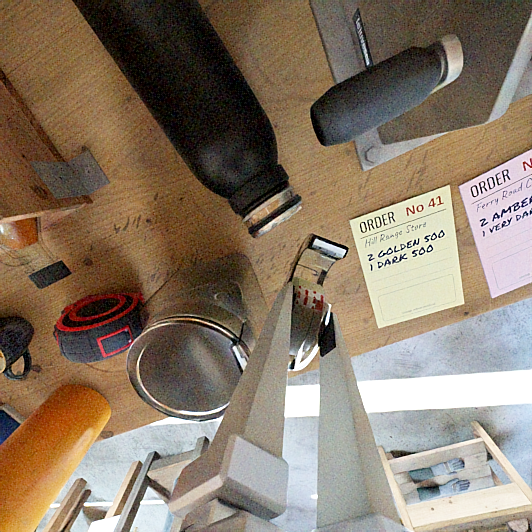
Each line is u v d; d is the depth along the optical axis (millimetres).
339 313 321
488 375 1471
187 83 157
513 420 1594
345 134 110
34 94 243
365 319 323
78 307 278
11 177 204
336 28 212
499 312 1320
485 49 106
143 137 254
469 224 275
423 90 102
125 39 157
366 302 314
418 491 1664
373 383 1520
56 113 249
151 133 252
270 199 183
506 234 276
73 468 325
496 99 111
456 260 288
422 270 294
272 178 182
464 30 112
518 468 1756
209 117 161
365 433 106
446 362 1447
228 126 163
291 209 186
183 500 70
